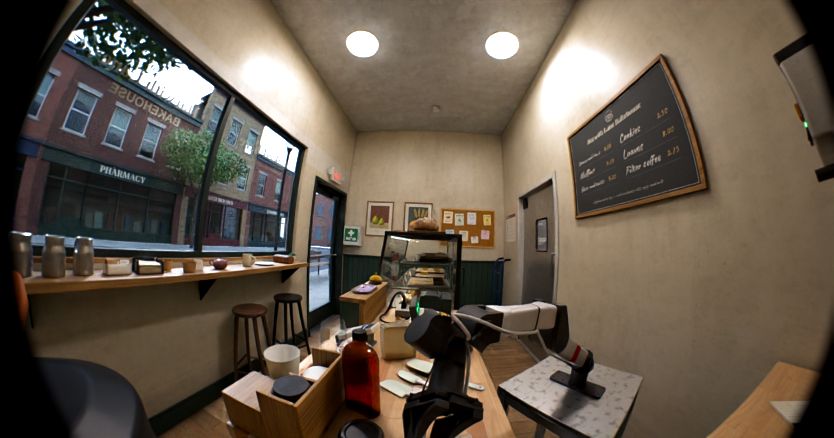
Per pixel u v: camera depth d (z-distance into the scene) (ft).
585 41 3.722
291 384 0.917
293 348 1.376
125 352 1.092
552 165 6.395
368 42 5.690
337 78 7.695
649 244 2.637
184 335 2.429
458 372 0.940
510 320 1.188
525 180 8.751
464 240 11.460
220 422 2.135
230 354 3.577
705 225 1.552
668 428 1.203
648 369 2.061
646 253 2.690
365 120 11.264
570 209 5.375
